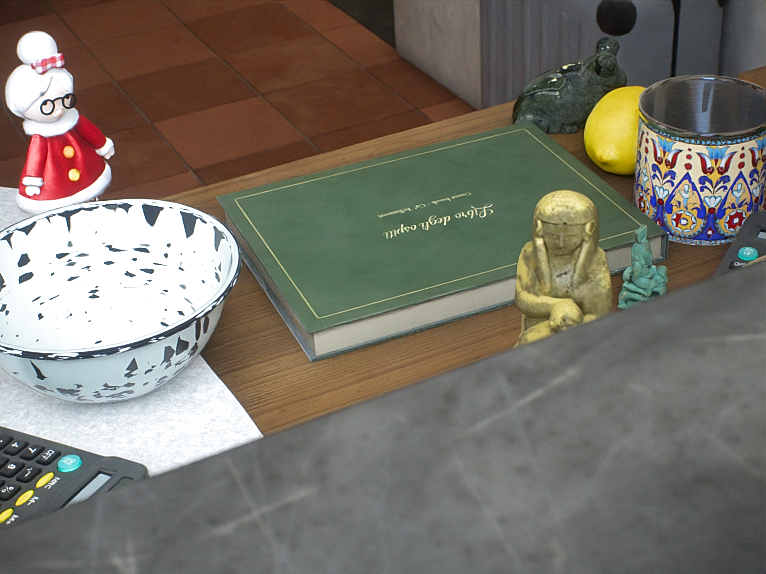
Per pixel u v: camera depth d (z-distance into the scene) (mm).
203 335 711
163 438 717
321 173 923
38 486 668
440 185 900
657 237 839
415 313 791
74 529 268
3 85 3000
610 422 288
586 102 986
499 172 911
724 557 253
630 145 908
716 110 897
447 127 1022
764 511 263
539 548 257
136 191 2544
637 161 875
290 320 809
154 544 264
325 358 777
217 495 275
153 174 2600
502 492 271
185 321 679
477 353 774
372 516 267
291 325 804
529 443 284
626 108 911
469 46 2716
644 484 271
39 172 812
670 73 1892
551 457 280
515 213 864
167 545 263
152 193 2534
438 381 304
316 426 292
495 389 300
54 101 799
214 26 3232
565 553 256
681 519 262
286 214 878
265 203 891
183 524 268
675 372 302
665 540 257
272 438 289
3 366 697
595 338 315
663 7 1832
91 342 784
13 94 798
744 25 1935
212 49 3114
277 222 869
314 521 267
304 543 262
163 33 3212
